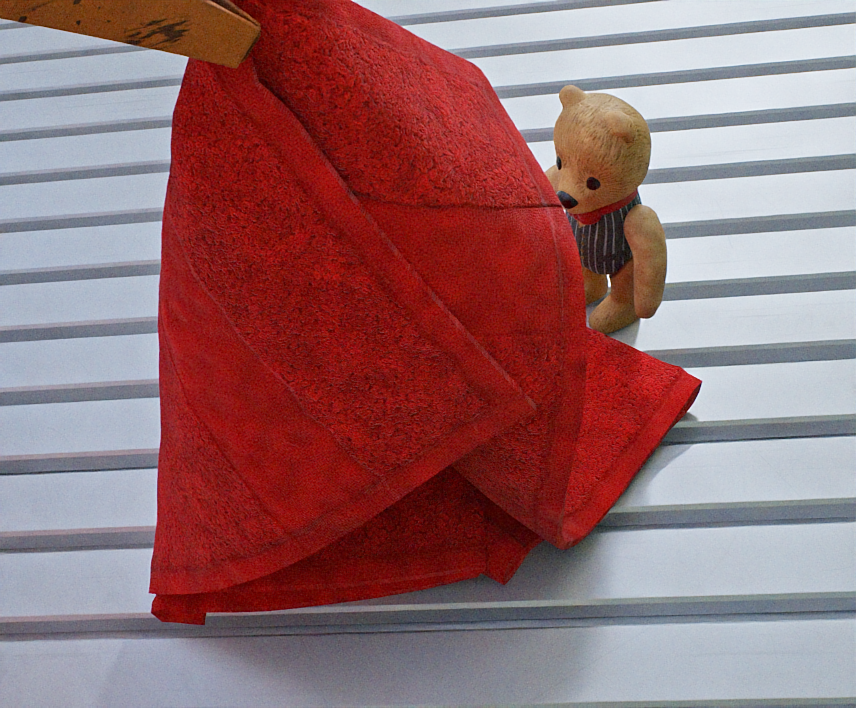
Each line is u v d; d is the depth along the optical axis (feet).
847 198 1.717
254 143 0.954
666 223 1.736
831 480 1.404
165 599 1.390
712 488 1.419
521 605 1.354
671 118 1.896
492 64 2.060
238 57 0.900
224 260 1.017
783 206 1.724
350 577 1.378
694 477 1.433
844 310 1.576
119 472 1.563
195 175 0.975
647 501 1.420
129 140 2.058
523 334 1.084
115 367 1.694
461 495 1.398
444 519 1.383
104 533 1.508
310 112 0.951
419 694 1.295
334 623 1.404
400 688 1.303
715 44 2.009
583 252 1.518
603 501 1.399
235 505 1.197
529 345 1.090
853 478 1.401
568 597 1.349
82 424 1.629
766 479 1.417
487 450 1.168
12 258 1.888
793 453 1.437
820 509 1.398
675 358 1.580
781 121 1.887
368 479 1.144
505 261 1.054
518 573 1.378
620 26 2.083
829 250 1.653
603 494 1.406
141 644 1.385
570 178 1.424
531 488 1.185
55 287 1.827
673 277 1.660
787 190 1.746
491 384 1.086
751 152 1.813
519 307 1.073
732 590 1.326
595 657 1.295
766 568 1.338
